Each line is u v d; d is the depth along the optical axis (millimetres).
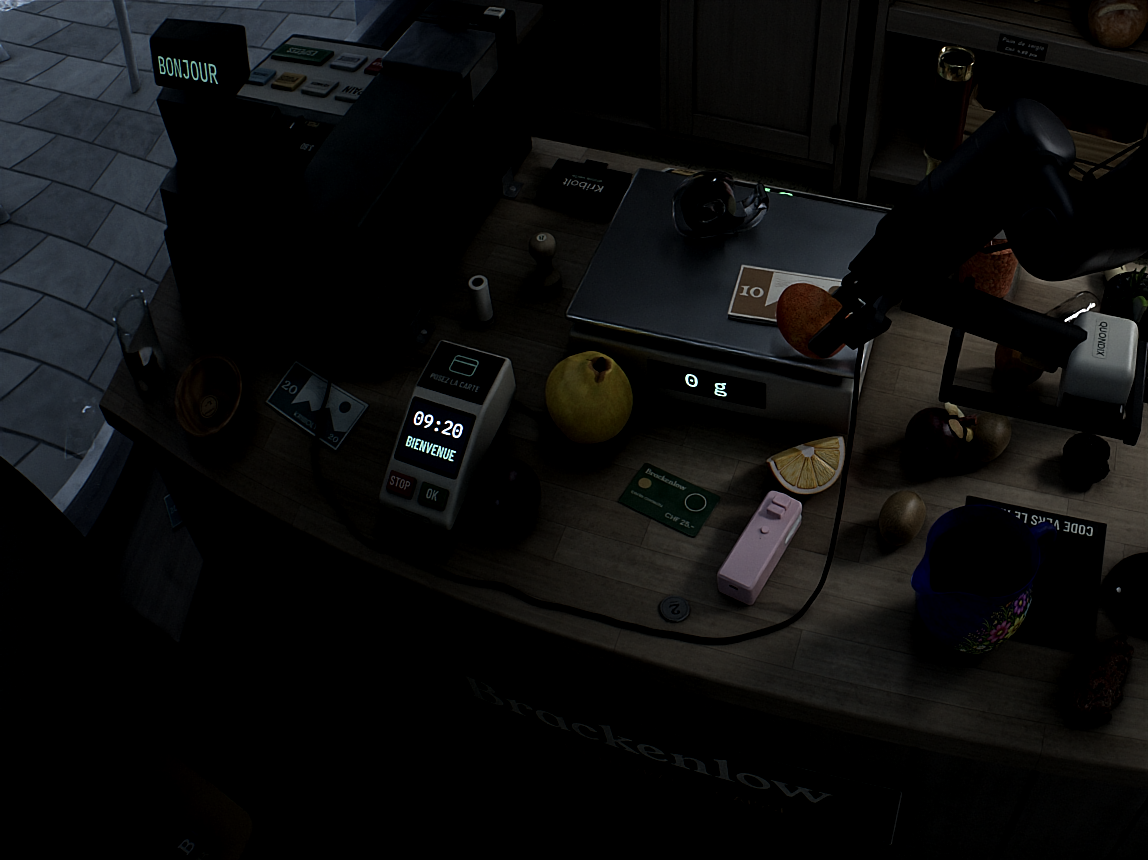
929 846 1343
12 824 1116
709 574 1067
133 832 1083
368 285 1063
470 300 1239
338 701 1471
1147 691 1063
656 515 1099
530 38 2767
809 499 1149
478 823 1625
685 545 1084
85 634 1155
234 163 1034
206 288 1103
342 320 1090
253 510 979
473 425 1027
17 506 1079
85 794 1190
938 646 1061
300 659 1399
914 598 1092
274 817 1430
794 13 2543
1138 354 968
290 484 1009
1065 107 3041
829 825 1315
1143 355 968
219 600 1628
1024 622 1093
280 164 1020
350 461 1053
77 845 1091
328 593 1194
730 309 1162
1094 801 1190
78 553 1186
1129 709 1046
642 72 2752
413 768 1576
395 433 1092
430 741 1453
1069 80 2951
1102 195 964
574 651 1002
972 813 1253
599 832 1546
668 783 1311
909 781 1219
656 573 1055
